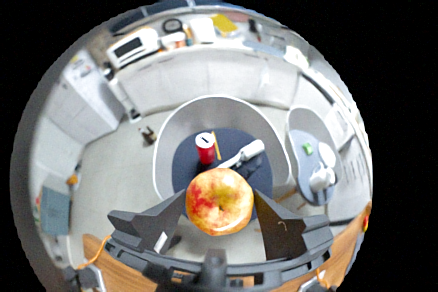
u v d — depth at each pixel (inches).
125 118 62.66
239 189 3.73
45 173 29.61
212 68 29.60
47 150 29.33
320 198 11.40
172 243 25.33
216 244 30.63
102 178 48.79
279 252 2.05
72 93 20.61
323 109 13.48
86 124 46.04
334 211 15.44
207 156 15.26
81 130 49.26
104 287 5.32
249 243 28.55
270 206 2.92
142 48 18.76
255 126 16.99
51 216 27.21
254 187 15.36
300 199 28.16
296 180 14.79
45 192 24.94
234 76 31.66
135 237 2.54
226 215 4.02
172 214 4.03
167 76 33.65
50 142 30.89
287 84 25.21
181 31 16.97
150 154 45.99
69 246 40.82
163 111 54.90
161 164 17.63
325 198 10.90
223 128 19.75
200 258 29.98
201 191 4.06
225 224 3.92
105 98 42.95
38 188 22.27
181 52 22.17
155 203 38.56
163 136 17.81
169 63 27.36
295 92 26.79
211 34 15.07
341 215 10.90
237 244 29.31
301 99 24.54
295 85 22.99
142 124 54.79
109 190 45.07
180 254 31.45
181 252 31.63
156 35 16.41
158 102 47.65
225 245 29.98
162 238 3.43
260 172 15.83
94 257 6.45
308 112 12.23
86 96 28.87
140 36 12.16
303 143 15.36
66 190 50.83
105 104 44.65
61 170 45.88
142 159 46.08
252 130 17.95
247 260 26.74
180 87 39.84
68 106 26.21
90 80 25.77
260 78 28.65
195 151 19.14
